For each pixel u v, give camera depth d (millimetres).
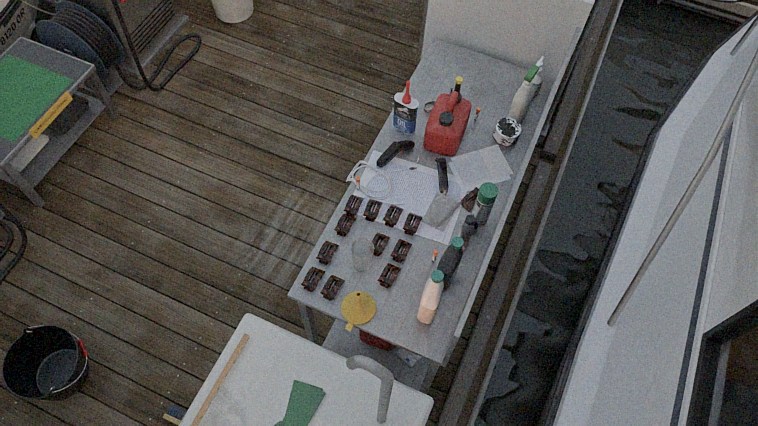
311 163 3388
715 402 1926
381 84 3698
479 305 2977
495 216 2220
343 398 1953
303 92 3652
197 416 1896
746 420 1936
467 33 2673
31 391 2645
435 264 2116
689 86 2561
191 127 3500
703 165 1786
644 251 2177
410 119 2322
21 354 2654
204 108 3573
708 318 1699
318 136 3485
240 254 3091
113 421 2658
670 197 2267
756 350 1732
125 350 2822
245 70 3734
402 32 3931
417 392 1970
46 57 3177
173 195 3261
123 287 2984
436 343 1971
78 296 2955
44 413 2667
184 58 3775
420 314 1950
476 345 2800
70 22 3232
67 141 3271
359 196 2250
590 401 1957
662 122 2488
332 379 1983
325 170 3365
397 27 3954
